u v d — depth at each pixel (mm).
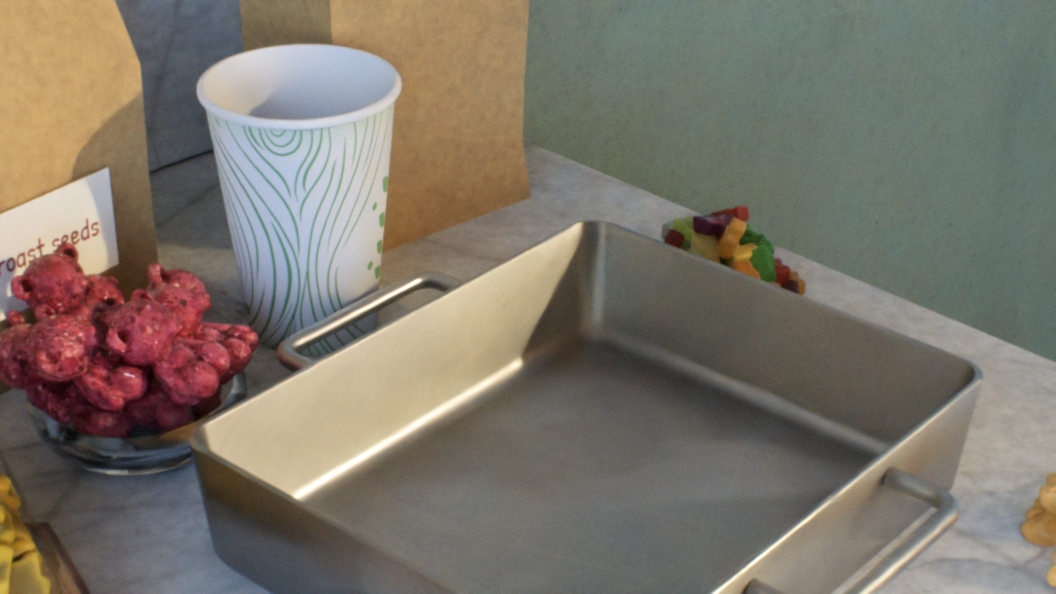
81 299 711
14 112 715
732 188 1323
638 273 769
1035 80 1591
